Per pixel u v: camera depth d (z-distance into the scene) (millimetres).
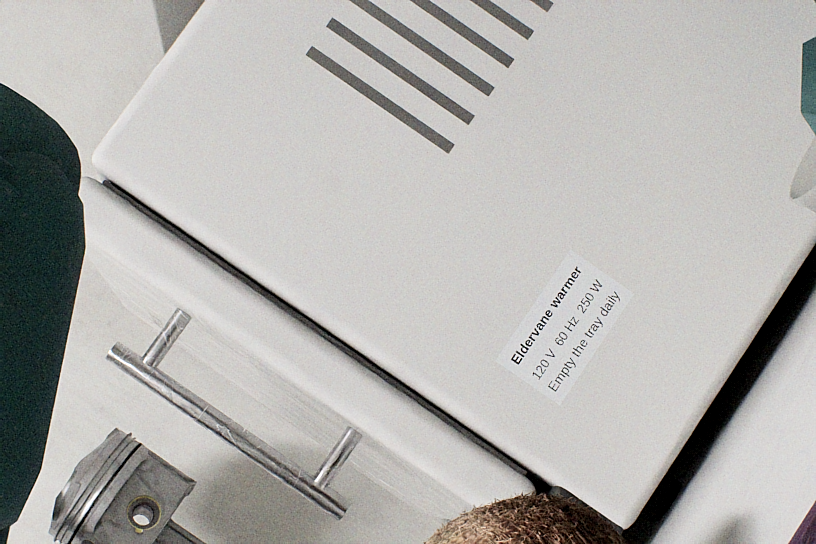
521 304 890
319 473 911
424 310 885
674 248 901
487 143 899
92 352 1413
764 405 856
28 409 112
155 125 885
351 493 1417
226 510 1406
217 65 892
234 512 1407
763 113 914
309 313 884
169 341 913
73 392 1408
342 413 881
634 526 956
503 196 896
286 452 1416
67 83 1439
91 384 1410
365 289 884
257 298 881
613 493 882
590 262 896
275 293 887
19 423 111
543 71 906
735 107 913
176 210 882
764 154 911
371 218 889
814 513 645
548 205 898
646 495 885
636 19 914
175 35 1351
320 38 898
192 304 878
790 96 916
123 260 880
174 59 891
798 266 908
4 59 1437
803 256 908
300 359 878
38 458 113
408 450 878
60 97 1437
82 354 1412
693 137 909
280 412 1250
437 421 882
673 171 906
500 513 697
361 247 887
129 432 1407
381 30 902
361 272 885
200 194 883
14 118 117
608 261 897
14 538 1389
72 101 1437
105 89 1441
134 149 883
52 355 114
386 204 890
